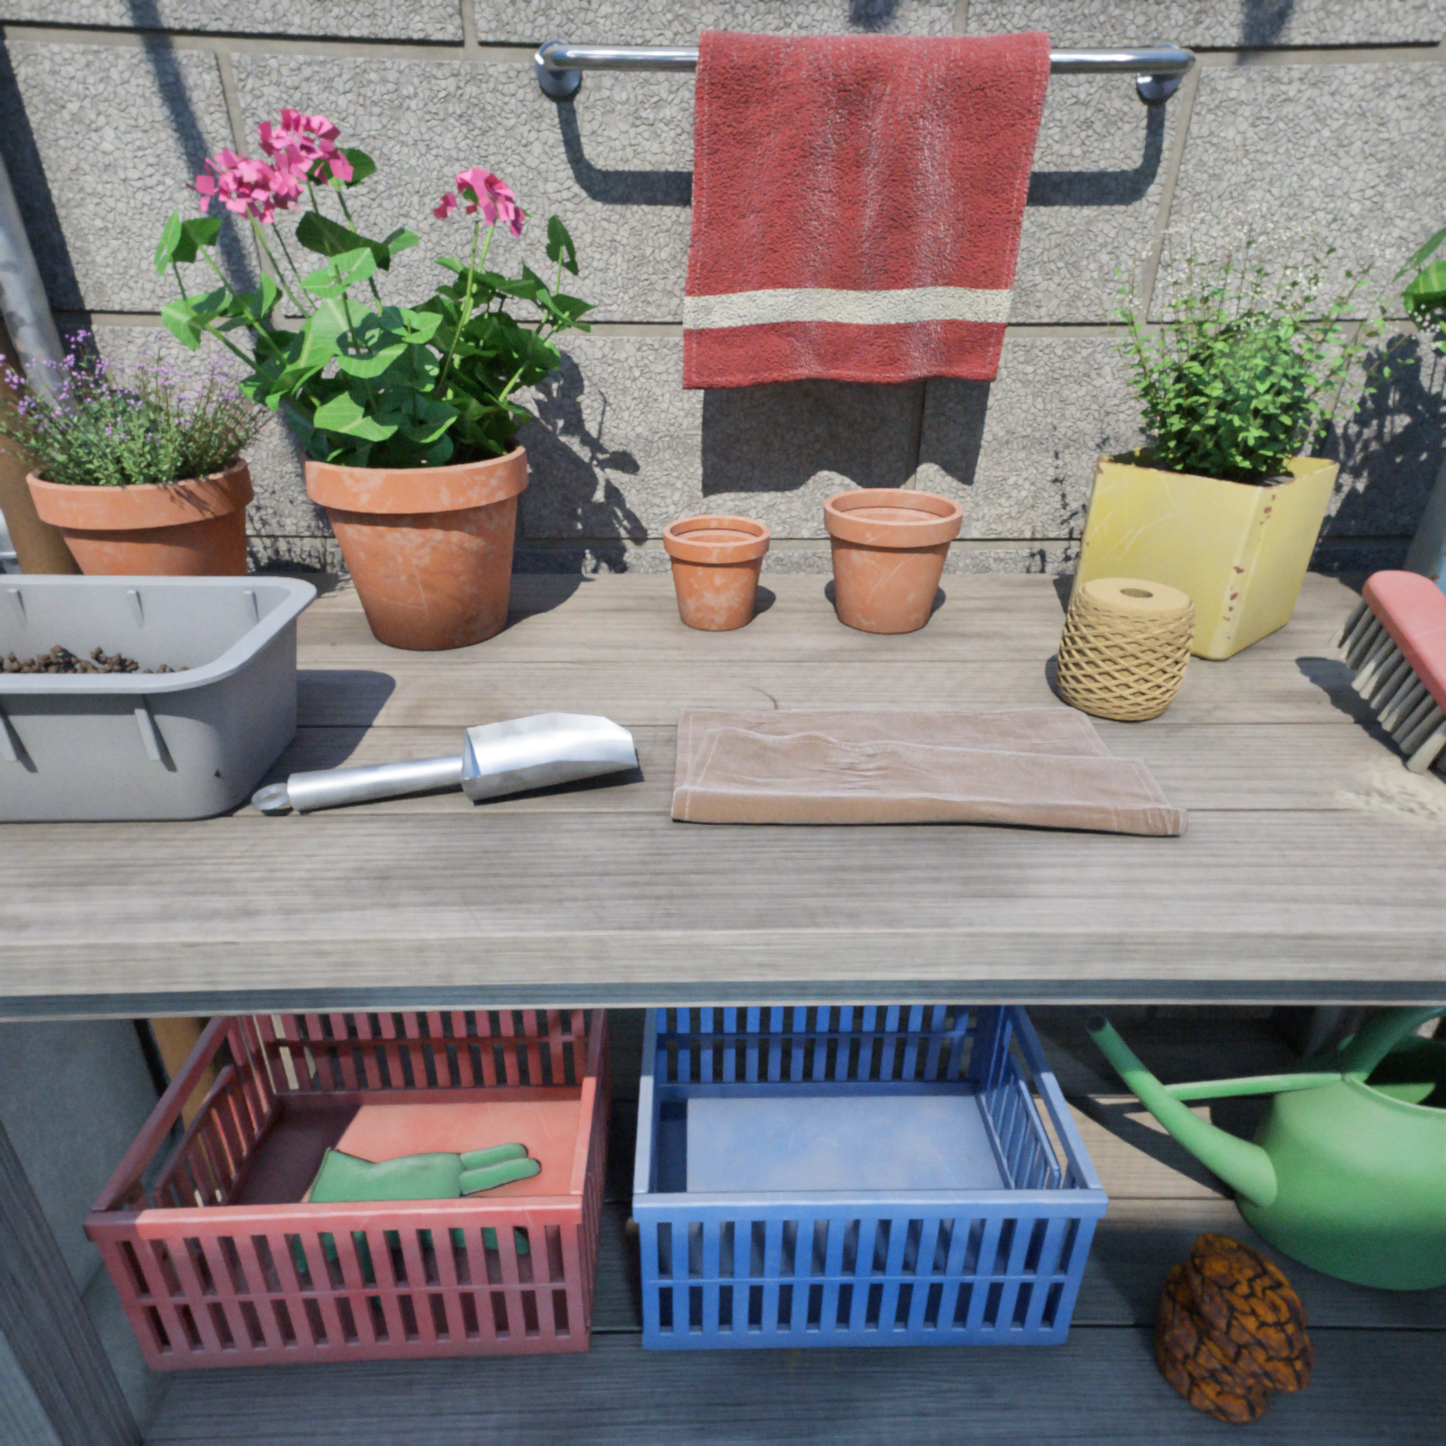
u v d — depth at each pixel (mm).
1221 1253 834
